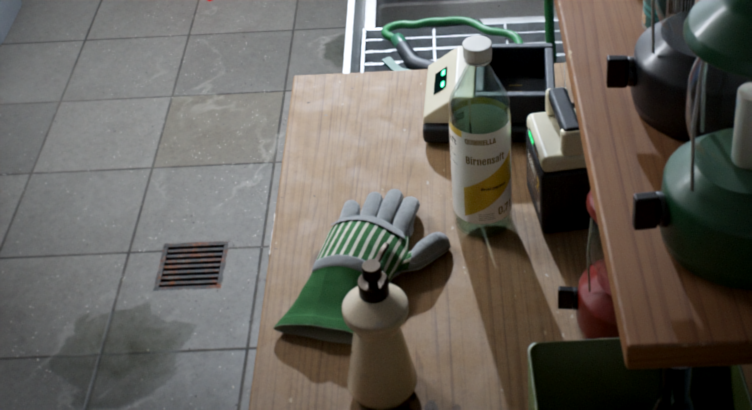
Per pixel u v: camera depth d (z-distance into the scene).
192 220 2.876
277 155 3.065
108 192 2.981
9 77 3.432
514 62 1.751
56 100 3.324
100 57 3.492
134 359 2.521
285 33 3.544
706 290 0.844
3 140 3.184
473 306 1.422
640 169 0.957
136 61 3.464
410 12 2.814
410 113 1.746
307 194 1.608
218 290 2.676
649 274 0.860
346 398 1.319
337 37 3.510
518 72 1.759
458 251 1.501
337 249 1.437
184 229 2.851
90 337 2.580
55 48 3.546
